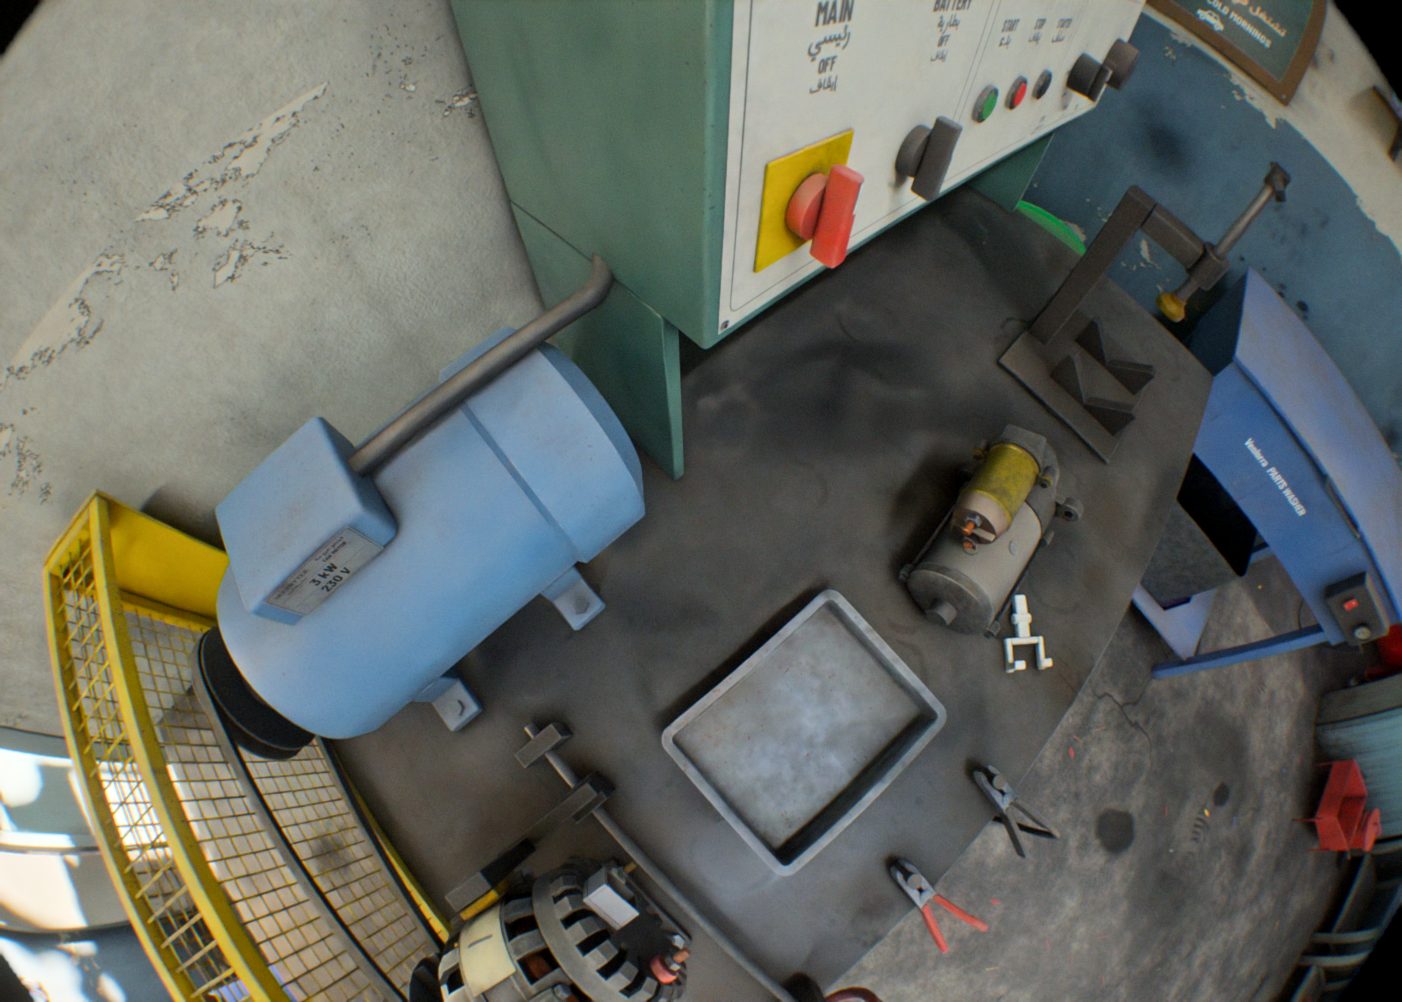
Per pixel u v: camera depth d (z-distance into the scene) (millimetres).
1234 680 1157
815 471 546
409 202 333
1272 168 228
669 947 271
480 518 309
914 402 580
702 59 143
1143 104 734
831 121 206
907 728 437
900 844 397
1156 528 510
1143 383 552
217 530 388
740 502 533
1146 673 1204
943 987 906
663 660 472
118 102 122
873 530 519
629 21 149
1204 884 894
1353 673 1065
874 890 381
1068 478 539
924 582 439
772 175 208
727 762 431
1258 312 639
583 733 446
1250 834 925
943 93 244
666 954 257
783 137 195
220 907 138
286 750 317
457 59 268
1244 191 652
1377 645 909
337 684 283
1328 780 820
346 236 314
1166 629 1113
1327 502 518
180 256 223
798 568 505
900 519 523
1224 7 371
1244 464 670
